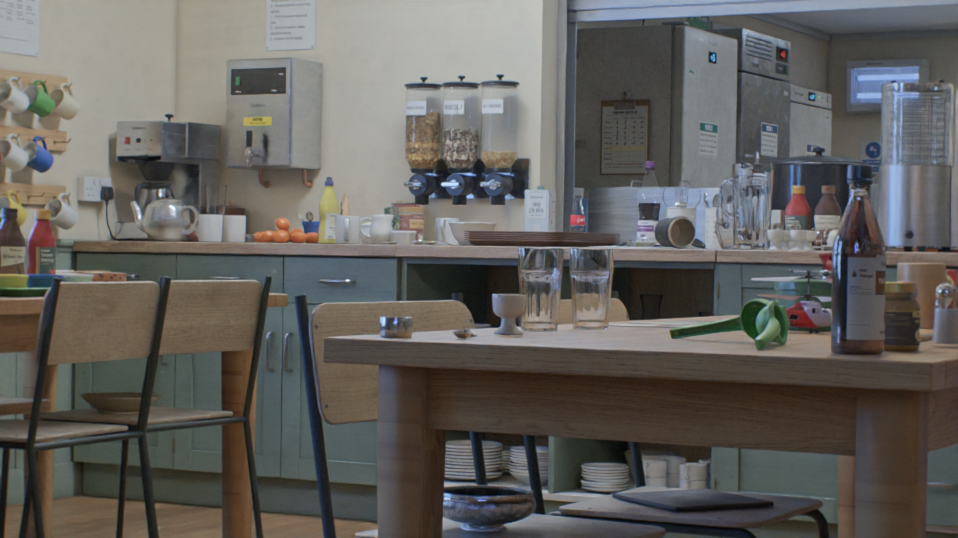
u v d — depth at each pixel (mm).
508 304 2934
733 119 8887
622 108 8509
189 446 6827
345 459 6535
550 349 2588
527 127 6862
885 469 2451
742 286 5867
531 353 2601
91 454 7032
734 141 8902
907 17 11088
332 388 3023
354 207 7197
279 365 6651
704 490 3556
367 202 7170
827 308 3266
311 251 6567
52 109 6825
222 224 6916
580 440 6347
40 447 4415
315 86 7218
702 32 8558
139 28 7388
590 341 2756
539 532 3056
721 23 10508
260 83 7150
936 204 5646
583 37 8625
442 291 6647
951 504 5568
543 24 6844
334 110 7239
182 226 6955
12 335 4561
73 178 7078
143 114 7417
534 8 6850
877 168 11843
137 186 7150
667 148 8435
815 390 2509
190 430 6825
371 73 7164
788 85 9465
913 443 2442
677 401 2599
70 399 7073
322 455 2999
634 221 7018
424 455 2778
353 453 6520
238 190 7441
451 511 3018
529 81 6859
